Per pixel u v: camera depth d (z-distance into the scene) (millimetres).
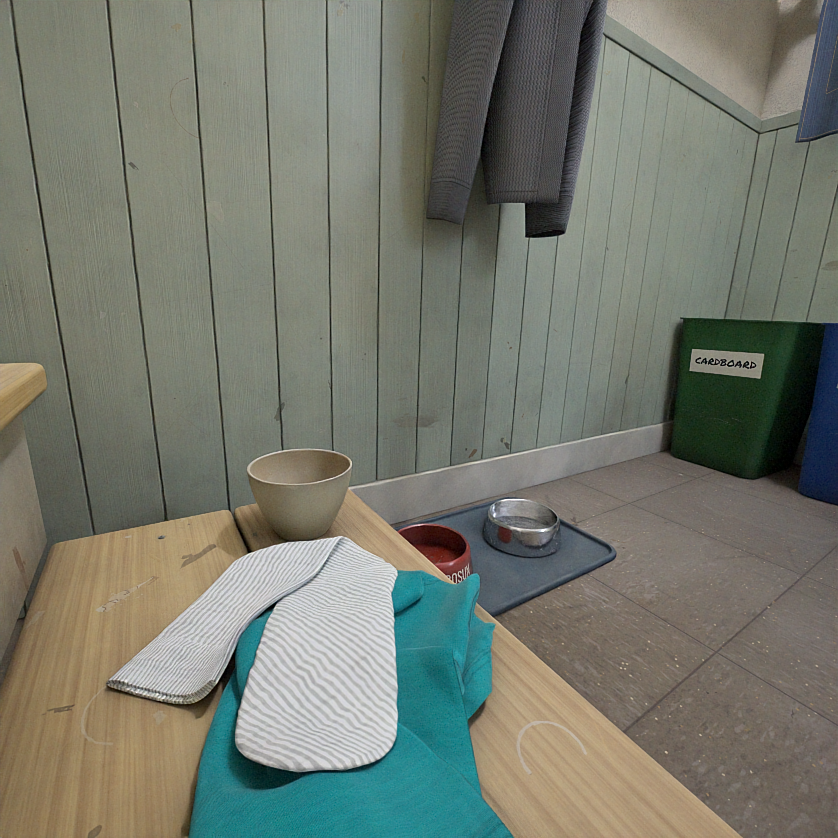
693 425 1176
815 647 522
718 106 1068
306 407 660
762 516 879
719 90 1069
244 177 545
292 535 403
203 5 483
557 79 568
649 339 1133
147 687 243
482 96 576
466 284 772
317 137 581
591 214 907
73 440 510
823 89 1040
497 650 287
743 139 1170
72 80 439
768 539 785
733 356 1063
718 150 1114
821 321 1142
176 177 507
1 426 243
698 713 430
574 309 944
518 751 220
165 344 540
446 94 621
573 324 956
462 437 850
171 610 312
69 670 257
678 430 1215
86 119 452
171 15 470
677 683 466
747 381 1045
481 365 834
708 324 1104
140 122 477
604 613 575
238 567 352
